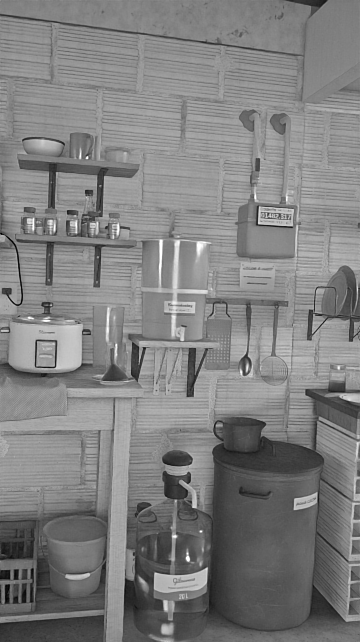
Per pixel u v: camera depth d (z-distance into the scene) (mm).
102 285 2291
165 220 2326
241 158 2381
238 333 2419
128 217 2294
